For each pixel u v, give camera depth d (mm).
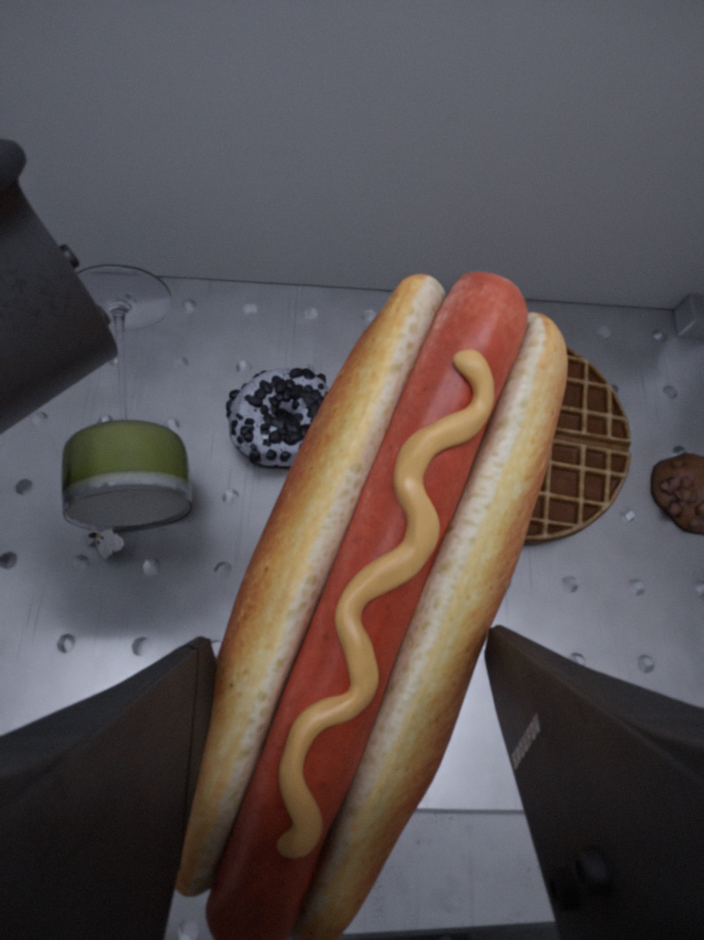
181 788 114
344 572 131
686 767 64
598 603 460
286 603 131
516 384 133
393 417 135
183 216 468
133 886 91
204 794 130
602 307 552
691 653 451
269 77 362
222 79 364
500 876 384
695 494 473
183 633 435
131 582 445
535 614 454
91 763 78
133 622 435
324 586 138
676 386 528
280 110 382
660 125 383
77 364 126
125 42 345
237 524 464
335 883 128
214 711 136
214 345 515
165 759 105
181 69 359
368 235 481
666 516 487
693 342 545
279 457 461
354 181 433
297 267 518
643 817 72
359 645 123
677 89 361
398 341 132
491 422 136
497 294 128
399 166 420
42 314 112
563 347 136
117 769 86
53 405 488
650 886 71
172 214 466
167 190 445
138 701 93
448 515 132
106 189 445
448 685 133
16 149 103
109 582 444
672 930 67
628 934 78
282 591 132
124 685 100
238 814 131
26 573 442
